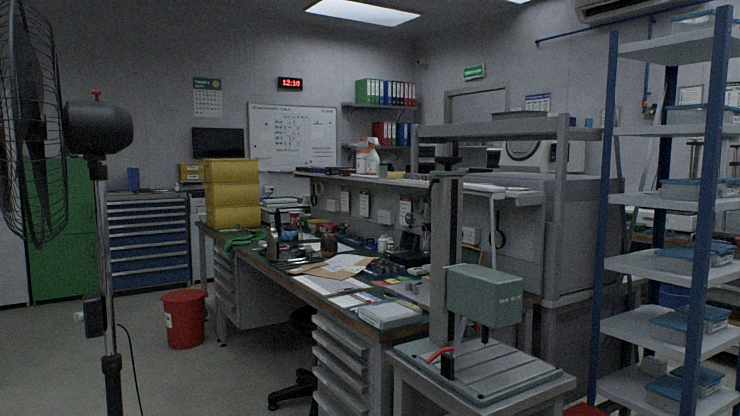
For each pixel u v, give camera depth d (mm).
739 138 3332
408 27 5857
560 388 1184
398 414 1368
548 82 4642
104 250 1524
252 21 5200
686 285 1580
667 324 1678
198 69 4952
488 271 1269
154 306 4040
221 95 5102
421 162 6446
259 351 3139
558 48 4523
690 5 3485
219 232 3105
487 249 2004
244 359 3018
